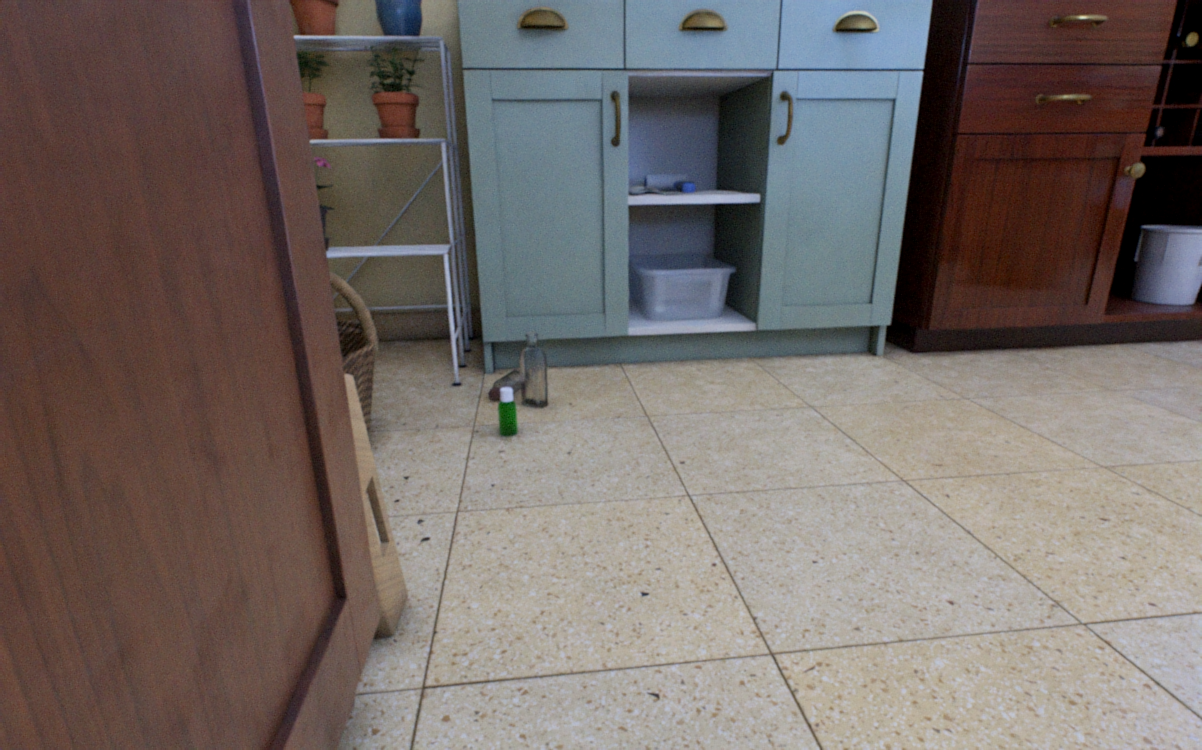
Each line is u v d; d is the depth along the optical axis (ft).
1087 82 4.707
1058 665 2.005
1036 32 4.554
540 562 2.579
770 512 2.932
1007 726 1.788
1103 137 4.851
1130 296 6.090
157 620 0.809
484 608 2.309
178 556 0.863
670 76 4.567
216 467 0.977
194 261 0.942
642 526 2.832
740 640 2.132
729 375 4.933
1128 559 2.542
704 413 4.157
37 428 0.629
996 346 5.528
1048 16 4.529
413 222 5.872
